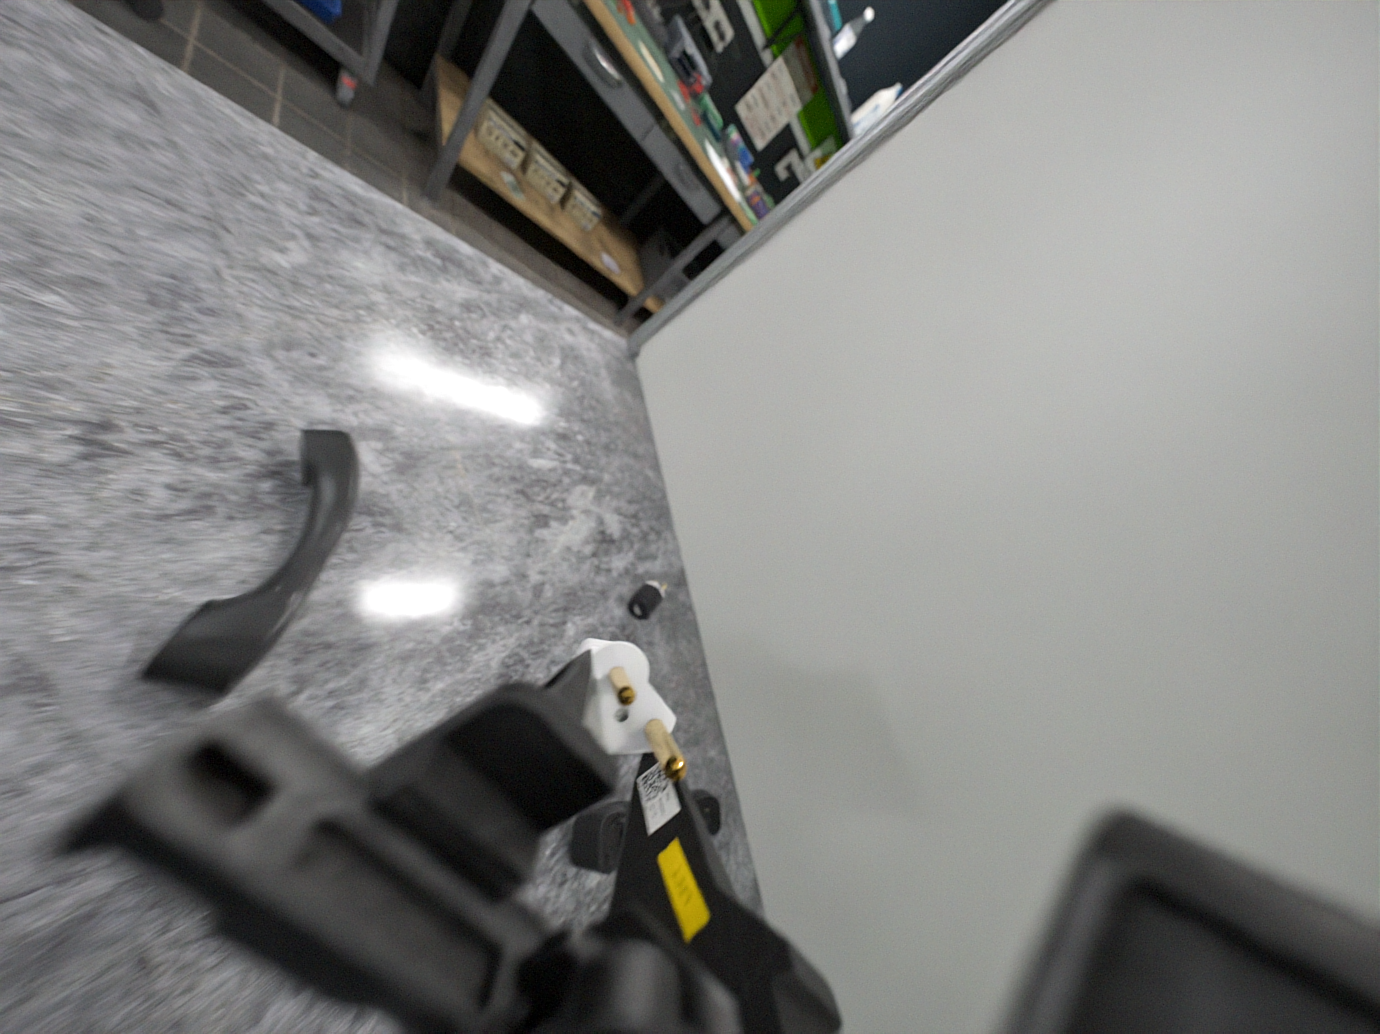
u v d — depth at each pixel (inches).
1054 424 15.60
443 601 14.68
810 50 68.62
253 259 13.68
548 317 25.12
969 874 16.46
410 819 2.26
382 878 2.21
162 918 8.34
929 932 17.22
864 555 19.85
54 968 7.36
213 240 12.99
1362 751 11.09
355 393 14.76
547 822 2.72
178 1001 8.17
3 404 8.95
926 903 17.35
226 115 14.57
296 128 45.74
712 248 101.88
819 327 22.07
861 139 20.58
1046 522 15.58
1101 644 14.43
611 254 79.98
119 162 11.85
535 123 70.82
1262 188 12.74
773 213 23.57
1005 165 17.09
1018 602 15.98
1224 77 13.38
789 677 22.00
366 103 54.75
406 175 55.90
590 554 21.09
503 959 2.36
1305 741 11.67
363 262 16.76
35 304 9.76
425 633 13.88
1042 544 15.62
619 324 86.98
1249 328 12.74
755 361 24.63
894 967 17.98
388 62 60.42
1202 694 12.91
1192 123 13.77
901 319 19.39
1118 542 14.31
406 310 17.56
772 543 23.15
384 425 15.18
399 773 2.33
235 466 11.56
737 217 67.06
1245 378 12.74
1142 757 13.65
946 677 17.37
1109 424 14.63
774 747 22.32
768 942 3.58
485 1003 2.20
